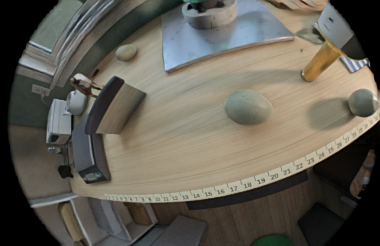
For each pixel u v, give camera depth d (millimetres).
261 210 812
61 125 390
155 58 299
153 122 264
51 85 367
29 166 424
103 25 291
